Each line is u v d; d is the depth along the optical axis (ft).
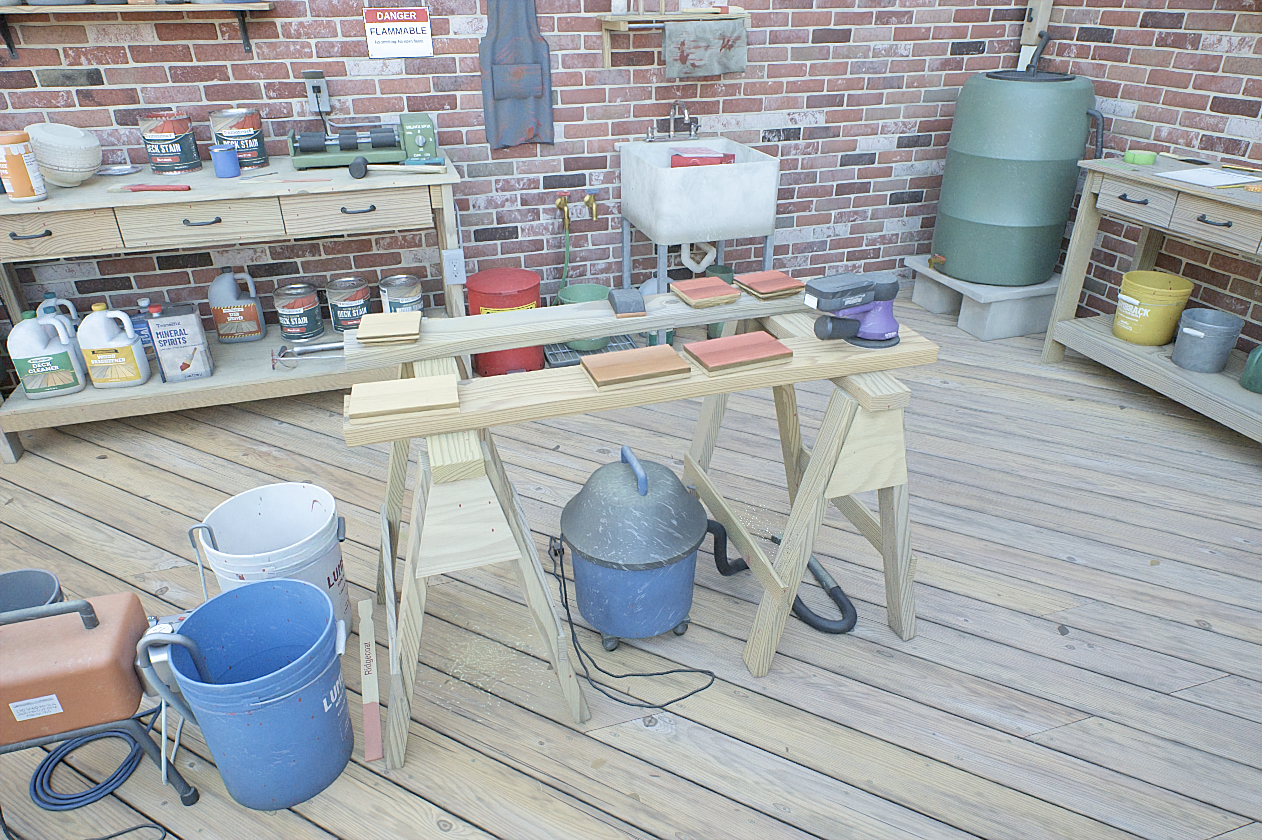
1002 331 12.254
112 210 8.443
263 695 4.855
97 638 5.075
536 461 9.250
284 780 5.239
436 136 10.937
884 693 6.197
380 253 11.482
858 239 13.727
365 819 5.291
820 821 5.257
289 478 8.968
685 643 6.684
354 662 6.522
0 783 5.554
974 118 11.374
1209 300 10.649
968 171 11.647
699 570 7.513
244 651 5.695
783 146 12.566
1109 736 5.833
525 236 11.987
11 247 8.321
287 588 5.610
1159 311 10.162
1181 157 10.315
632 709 6.081
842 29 12.014
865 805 5.356
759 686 6.268
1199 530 8.006
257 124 9.618
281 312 10.538
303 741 5.185
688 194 10.291
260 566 5.887
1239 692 6.186
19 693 4.848
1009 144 11.140
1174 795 5.406
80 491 8.766
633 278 12.811
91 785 5.533
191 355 9.589
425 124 9.743
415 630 5.128
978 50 12.814
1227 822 5.231
